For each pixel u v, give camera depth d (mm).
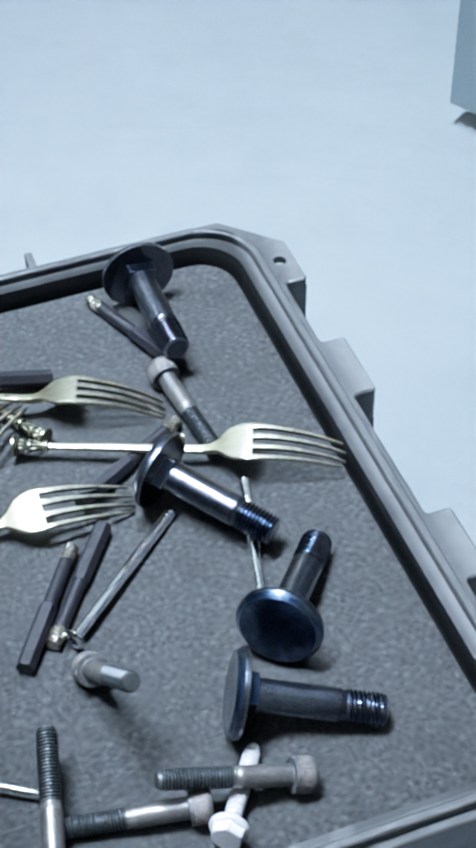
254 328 918
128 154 1232
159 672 758
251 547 800
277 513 824
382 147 1235
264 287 927
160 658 763
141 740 732
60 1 1380
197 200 1193
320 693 723
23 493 810
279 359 901
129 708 744
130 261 910
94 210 1186
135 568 796
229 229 963
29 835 700
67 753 728
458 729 735
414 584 800
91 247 1158
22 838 699
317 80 1297
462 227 1169
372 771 720
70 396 855
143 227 1172
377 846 683
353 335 1092
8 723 739
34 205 1191
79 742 732
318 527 818
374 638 770
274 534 799
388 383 1061
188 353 905
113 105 1276
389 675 755
